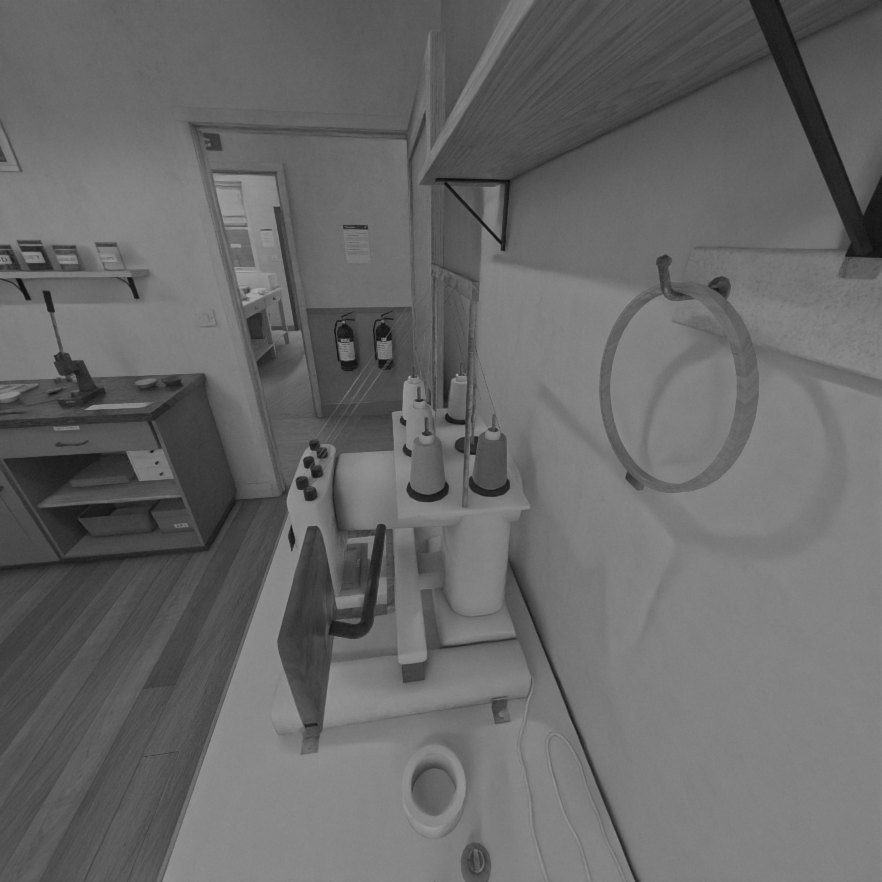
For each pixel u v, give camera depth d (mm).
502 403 1058
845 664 266
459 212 1474
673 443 417
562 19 235
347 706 658
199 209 1786
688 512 402
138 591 1889
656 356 435
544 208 708
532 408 833
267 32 1553
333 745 663
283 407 3982
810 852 297
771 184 295
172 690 1475
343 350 3331
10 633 1684
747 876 356
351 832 565
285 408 3959
